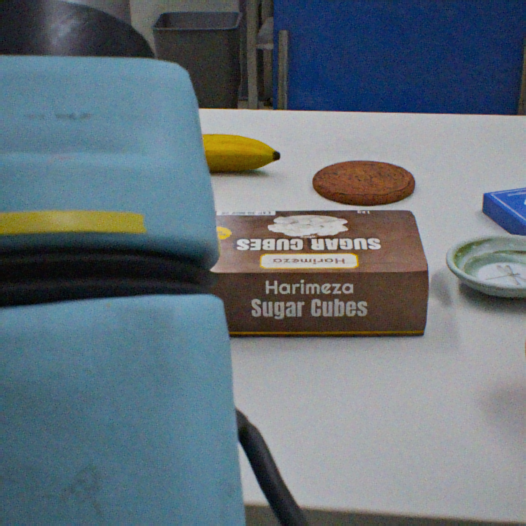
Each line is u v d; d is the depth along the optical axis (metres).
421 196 0.969
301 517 0.244
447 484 0.583
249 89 3.269
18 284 0.211
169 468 0.206
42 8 0.240
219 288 0.719
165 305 0.213
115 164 0.221
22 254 0.213
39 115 0.227
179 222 0.228
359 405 0.656
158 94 0.237
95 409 0.206
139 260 0.221
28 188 0.212
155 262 0.224
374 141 1.112
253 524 0.579
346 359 0.707
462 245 0.820
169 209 0.227
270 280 0.715
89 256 0.216
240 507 0.217
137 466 0.206
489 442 0.618
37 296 0.211
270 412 0.651
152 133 0.233
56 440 0.205
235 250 0.746
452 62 1.572
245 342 0.731
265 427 0.637
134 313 0.211
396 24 1.575
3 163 0.212
